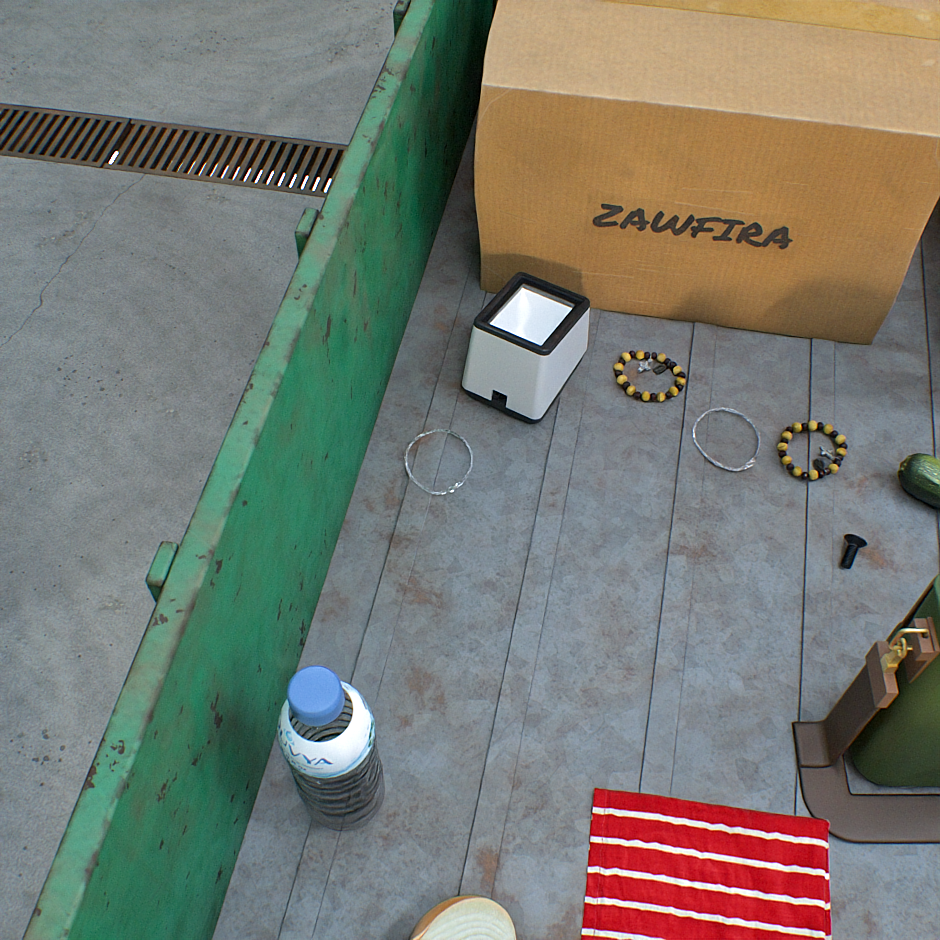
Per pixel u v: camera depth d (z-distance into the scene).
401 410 1.026
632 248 1.022
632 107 0.893
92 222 1.988
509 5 0.967
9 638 1.497
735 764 0.828
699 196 0.957
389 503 0.965
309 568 0.857
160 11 2.394
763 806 0.808
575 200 0.986
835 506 0.966
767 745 0.836
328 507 0.886
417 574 0.924
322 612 0.902
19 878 1.306
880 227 0.952
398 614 0.898
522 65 0.916
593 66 0.914
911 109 0.886
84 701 1.444
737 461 0.994
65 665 1.474
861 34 0.947
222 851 0.740
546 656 0.880
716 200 0.957
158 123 2.159
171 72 2.258
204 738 0.662
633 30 0.945
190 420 1.721
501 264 1.077
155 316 1.851
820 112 0.880
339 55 2.292
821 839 0.780
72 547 1.583
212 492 0.648
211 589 0.631
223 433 1.706
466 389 1.021
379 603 0.904
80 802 0.538
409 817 0.803
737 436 1.010
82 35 2.341
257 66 2.269
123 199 2.025
